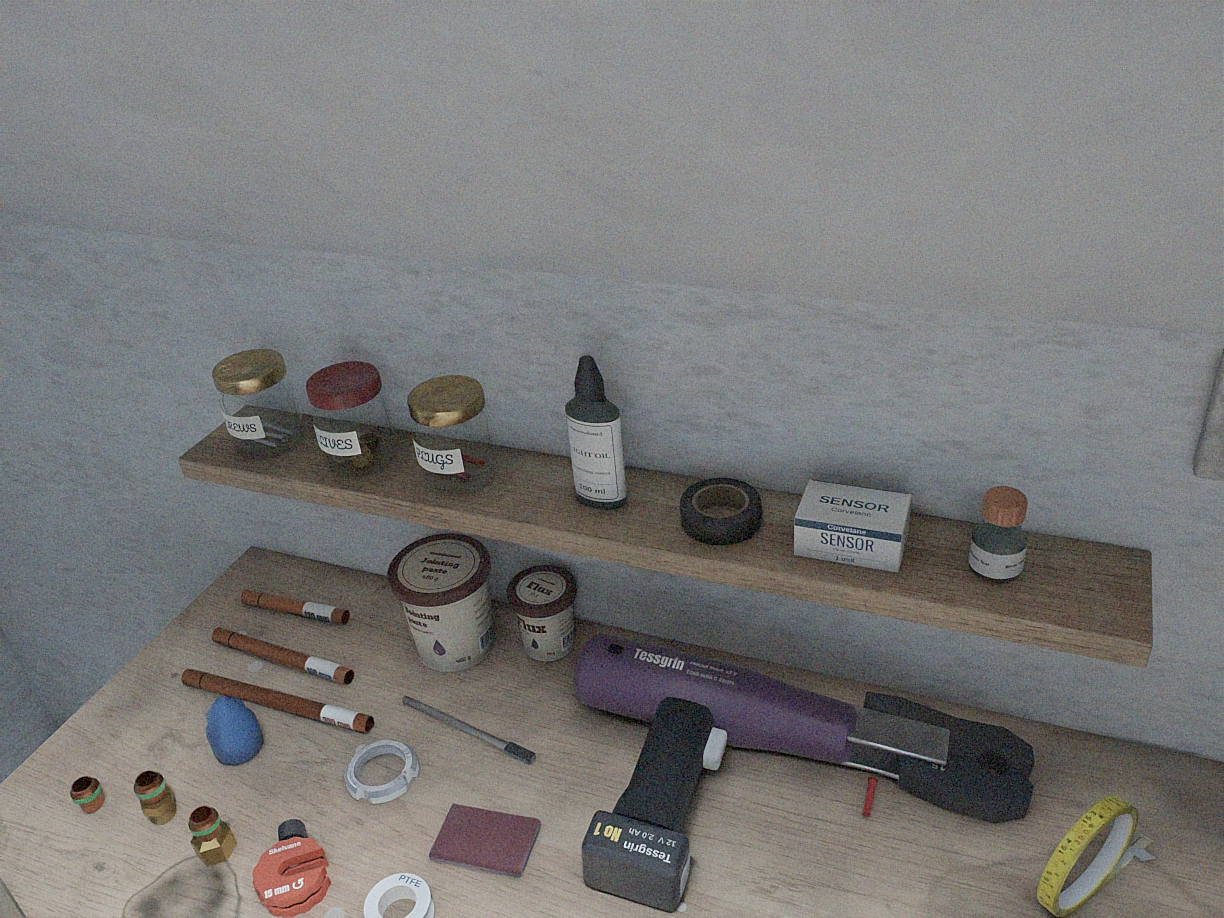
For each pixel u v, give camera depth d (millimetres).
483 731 896
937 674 881
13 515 1321
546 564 992
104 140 660
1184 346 658
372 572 1102
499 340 867
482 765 873
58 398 1148
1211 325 628
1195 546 728
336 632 1025
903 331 725
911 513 798
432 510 860
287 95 516
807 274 678
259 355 936
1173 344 660
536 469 891
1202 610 753
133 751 919
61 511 1272
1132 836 728
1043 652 827
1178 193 440
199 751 913
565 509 840
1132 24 318
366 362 939
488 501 858
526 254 763
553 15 380
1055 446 728
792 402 791
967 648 854
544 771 863
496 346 872
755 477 842
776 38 367
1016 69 359
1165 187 436
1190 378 667
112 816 862
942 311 707
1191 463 697
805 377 775
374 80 475
